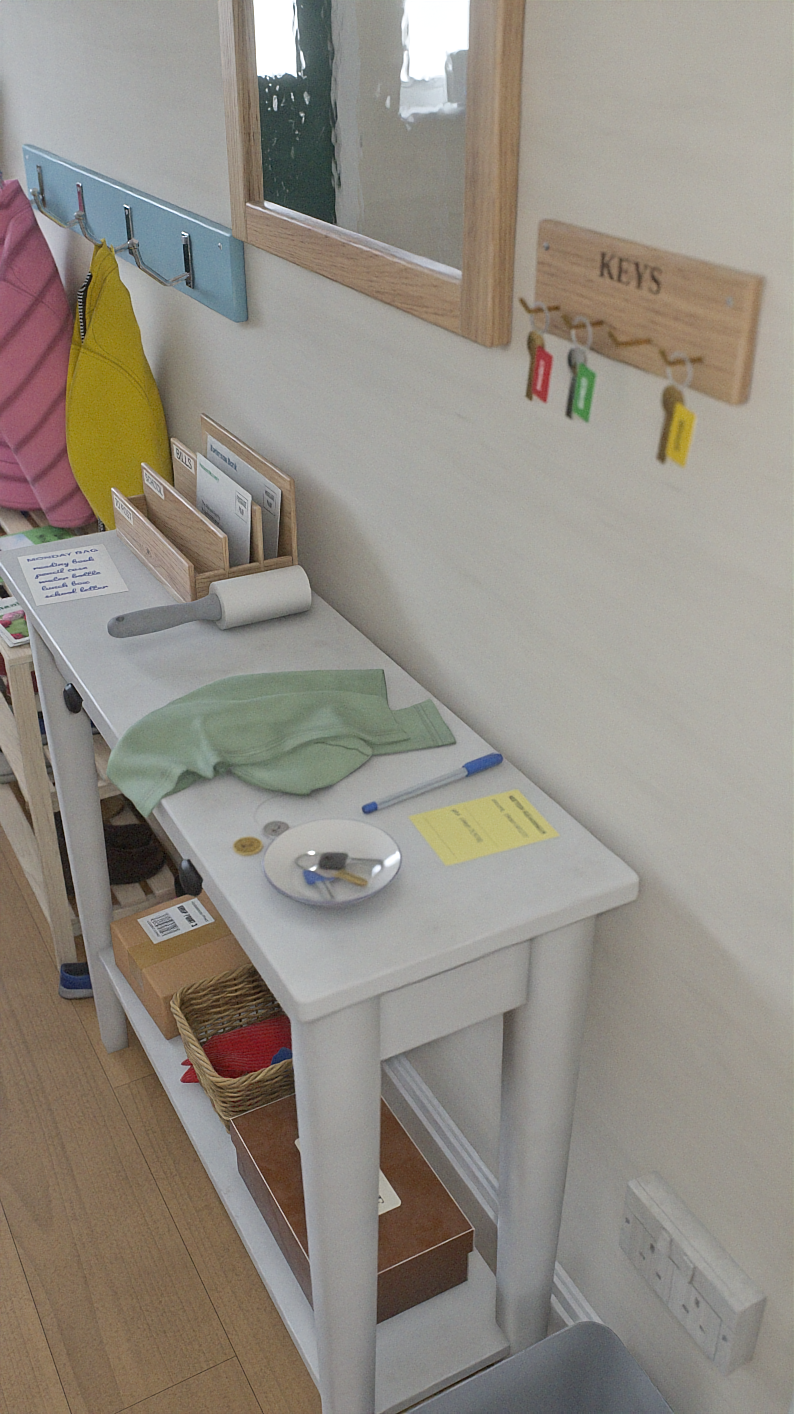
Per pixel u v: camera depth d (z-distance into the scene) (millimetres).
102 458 1848
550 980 1071
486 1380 1206
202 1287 1616
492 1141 1473
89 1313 1586
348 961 946
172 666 1338
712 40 780
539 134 952
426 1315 1361
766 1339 1070
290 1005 928
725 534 877
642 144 857
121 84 1720
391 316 1217
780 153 755
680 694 963
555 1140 1183
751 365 812
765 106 756
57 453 2133
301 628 1412
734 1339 1058
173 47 1530
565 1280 1374
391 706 1265
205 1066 1520
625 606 998
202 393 1730
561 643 1092
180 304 1723
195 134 1535
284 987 930
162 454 1876
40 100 2073
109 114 1792
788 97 740
